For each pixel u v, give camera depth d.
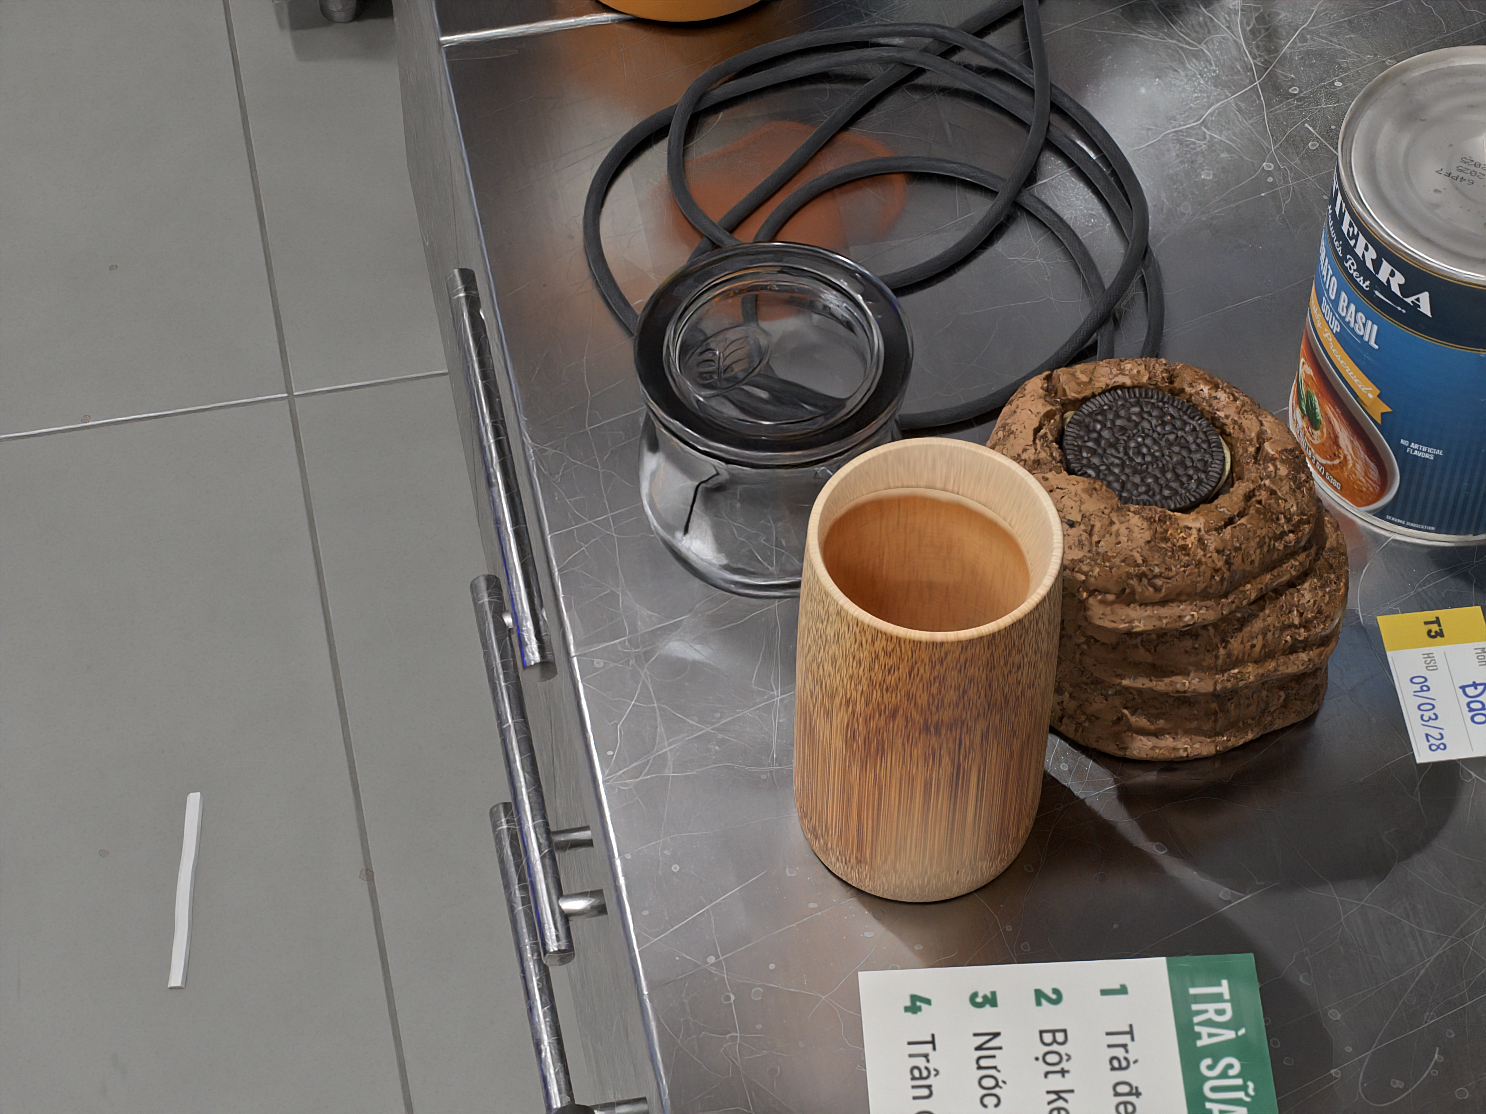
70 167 2.401
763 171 1.185
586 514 1.104
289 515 2.237
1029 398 1.025
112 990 2.044
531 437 1.121
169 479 2.252
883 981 1.010
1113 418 1.027
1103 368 1.035
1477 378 1.042
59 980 2.048
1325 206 1.178
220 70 2.452
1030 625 0.941
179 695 2.160
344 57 2.460
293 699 2.159
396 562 2.217
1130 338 1.145
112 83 2.445
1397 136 1.046
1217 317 1.151
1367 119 1.049
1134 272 1.150
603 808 1.044
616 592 1.087
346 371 2.303
